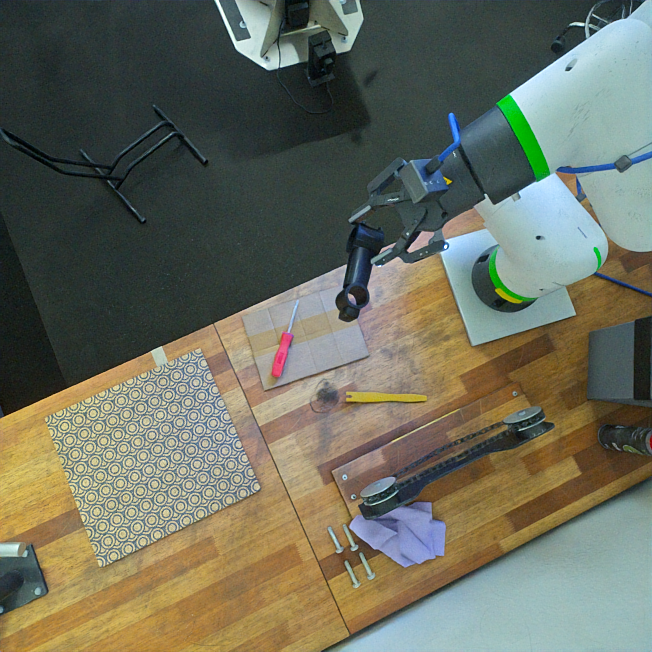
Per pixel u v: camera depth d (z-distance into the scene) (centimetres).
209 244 177.9
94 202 179.3
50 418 84.4
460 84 192.3
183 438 84.5
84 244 176.5
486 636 67.8
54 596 80.1
